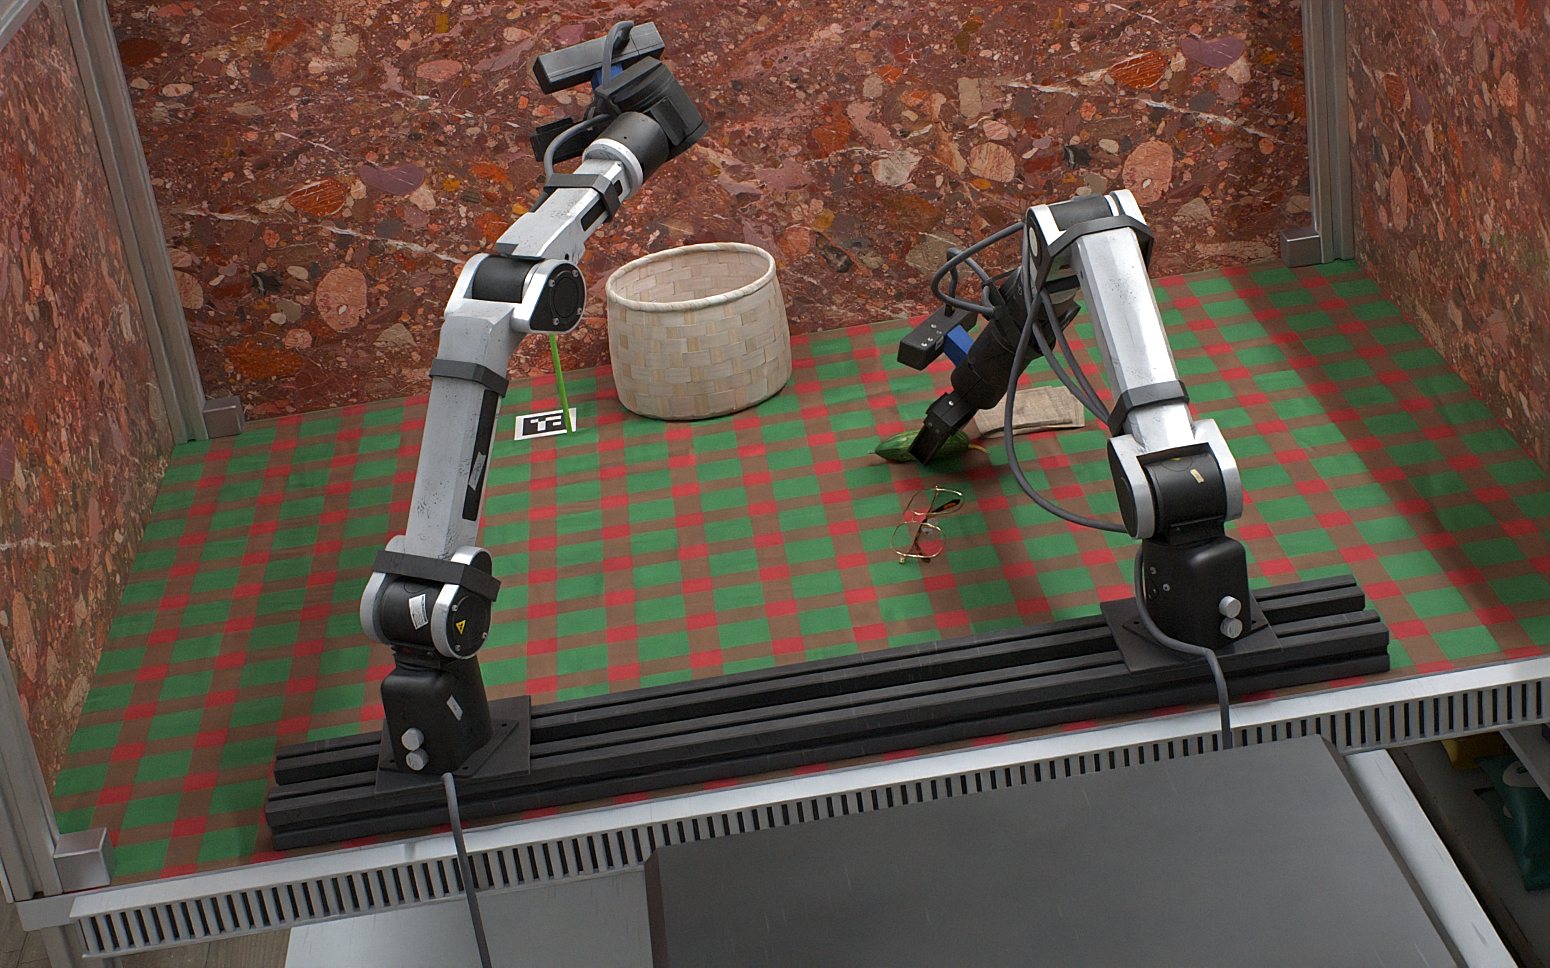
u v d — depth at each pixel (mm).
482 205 2913
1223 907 837
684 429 2796
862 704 2112
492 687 2305
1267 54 2924
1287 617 2166
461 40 2833
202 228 2894
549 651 2355
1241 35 2912
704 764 2097
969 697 2092
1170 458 2117
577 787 2093
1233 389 2694
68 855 2064
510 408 2922
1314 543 2347
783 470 2659
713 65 2870
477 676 2090
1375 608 2219
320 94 2843
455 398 2065
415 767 2071
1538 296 2362
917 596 2356
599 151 2204
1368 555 2311
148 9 2787
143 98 2827
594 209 2171
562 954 3008
